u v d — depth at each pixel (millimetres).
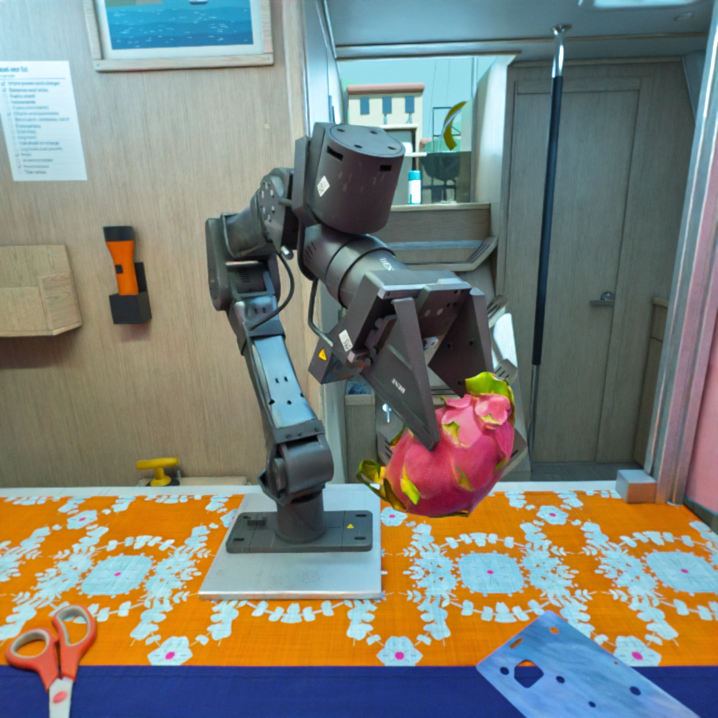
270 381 594
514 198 2247
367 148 332
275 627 500
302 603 531
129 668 457
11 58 888
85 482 1138
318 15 1245
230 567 573
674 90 2113
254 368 579
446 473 316
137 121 916
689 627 484
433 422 311
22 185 951
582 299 2378
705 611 503
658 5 1531
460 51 1932
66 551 629
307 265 409
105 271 997
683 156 2188
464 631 488
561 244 2304
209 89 900
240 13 861
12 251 978
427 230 2475
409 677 440
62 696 420
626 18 1656
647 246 2302
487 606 519
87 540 650
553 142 1805
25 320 926
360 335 337
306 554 592
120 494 766
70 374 1062
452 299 354
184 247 982
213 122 916
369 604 526
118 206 961
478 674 440
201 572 583
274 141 924
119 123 918
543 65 2079
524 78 2104
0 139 927
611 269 2336
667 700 411
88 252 987
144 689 436
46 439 1107
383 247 374
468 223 2463
